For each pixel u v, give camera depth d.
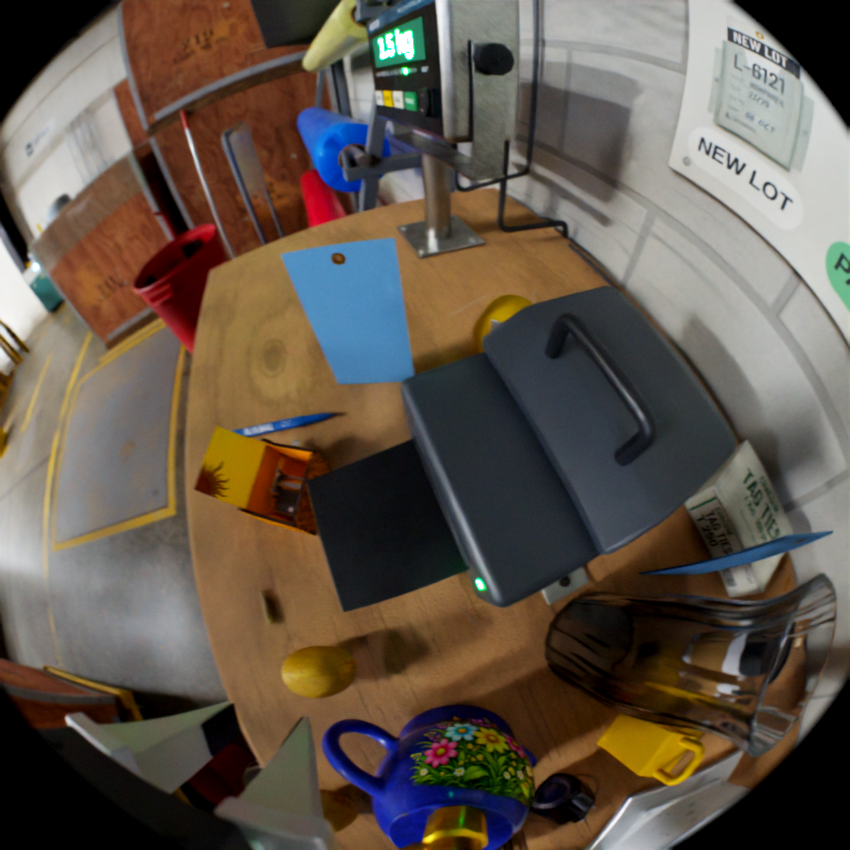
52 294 2.760
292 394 0.325
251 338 0.378
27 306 2.761
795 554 0.159
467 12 0.114
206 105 0.978
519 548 0.145
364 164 0.529
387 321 0.250
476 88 0.183
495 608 0.210
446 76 0.175
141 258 1.529
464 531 0.155
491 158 0.251
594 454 0.145
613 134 0.271
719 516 0.184
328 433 0.299
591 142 0.314
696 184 0.205
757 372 0.222
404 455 0.216
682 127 0.164
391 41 0.196
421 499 0.200
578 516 0.150
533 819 0.080
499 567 0.141
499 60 0.151
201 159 1.263
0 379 2.013
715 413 0.140
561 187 0.429
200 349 0.380
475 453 0.173
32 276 2.160
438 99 0.202
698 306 0.286
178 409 1.472
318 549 0.242
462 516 0.157
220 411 0.321
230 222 1.732
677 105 0.155
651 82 0.160
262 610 0.213
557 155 0.395
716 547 0.189
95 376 1.748
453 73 0.171
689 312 0.304
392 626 0.207
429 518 0.193
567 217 0.455
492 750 0.097
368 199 0.631
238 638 0.197
